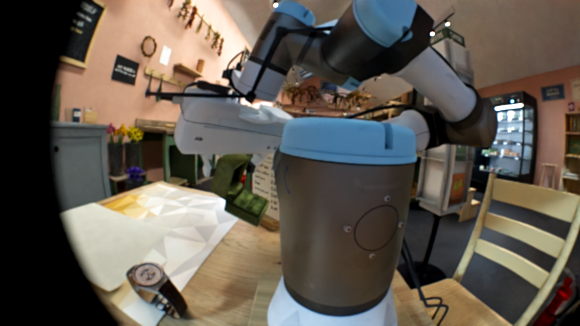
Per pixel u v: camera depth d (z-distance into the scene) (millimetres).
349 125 82
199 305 106
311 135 85
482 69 3358
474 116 192
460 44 874
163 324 53
